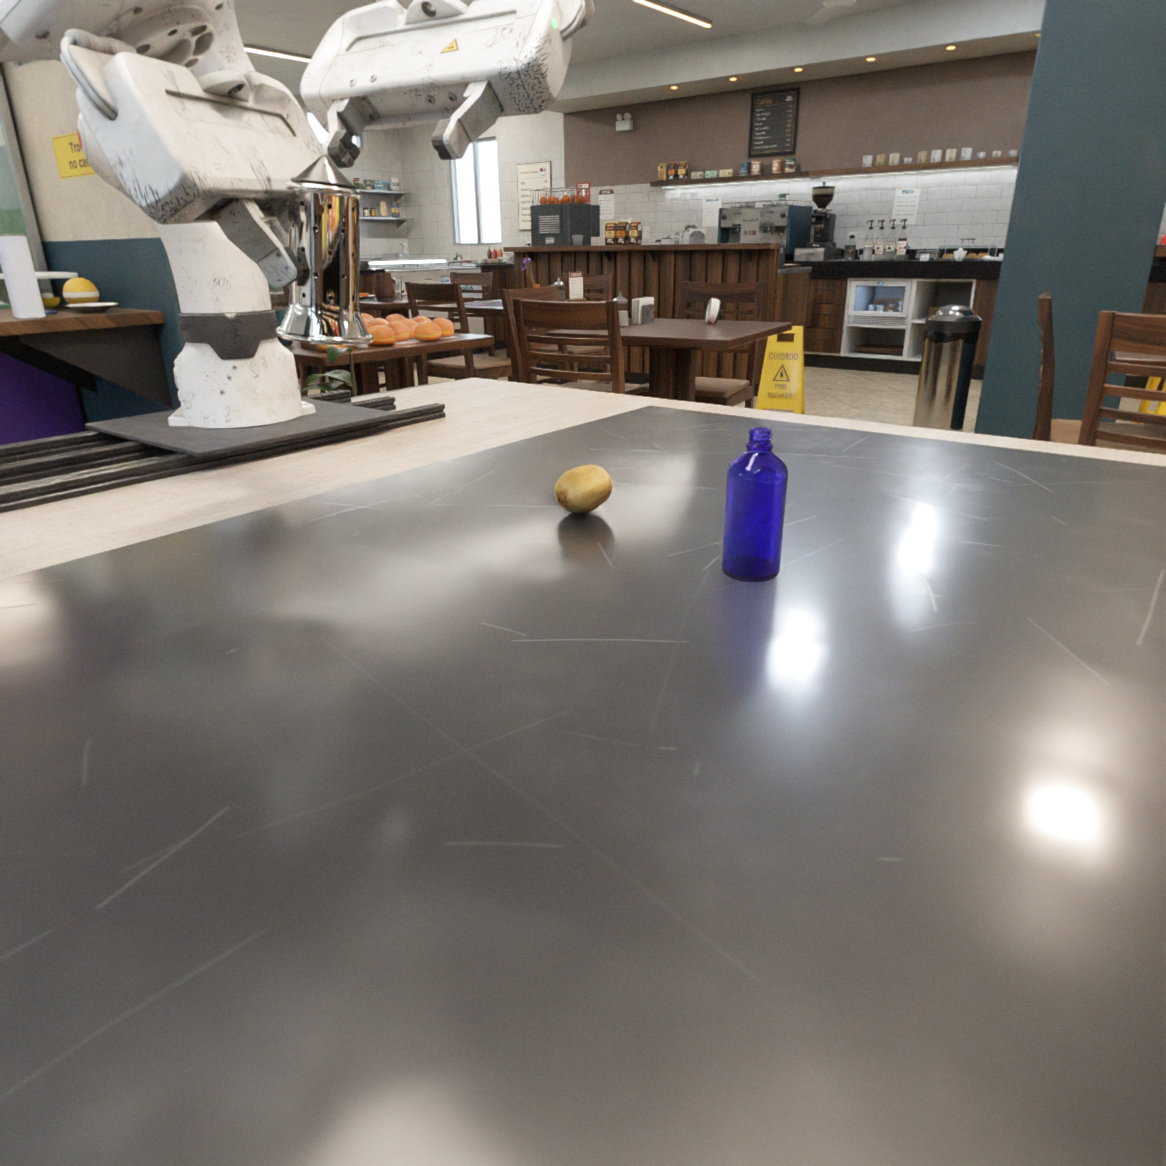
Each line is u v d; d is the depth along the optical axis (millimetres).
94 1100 249
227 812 376
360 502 836
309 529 757
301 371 5498
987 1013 273
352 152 572
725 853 346
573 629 551
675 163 8416
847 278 7758
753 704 458
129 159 410
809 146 7664
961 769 399
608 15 6460
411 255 11260
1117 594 593
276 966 295
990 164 6662
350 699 470
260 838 359
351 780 398
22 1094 251
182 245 999
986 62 6640
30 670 508
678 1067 257
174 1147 236
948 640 529
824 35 6676
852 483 877
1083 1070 254
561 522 766
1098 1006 275
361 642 538
